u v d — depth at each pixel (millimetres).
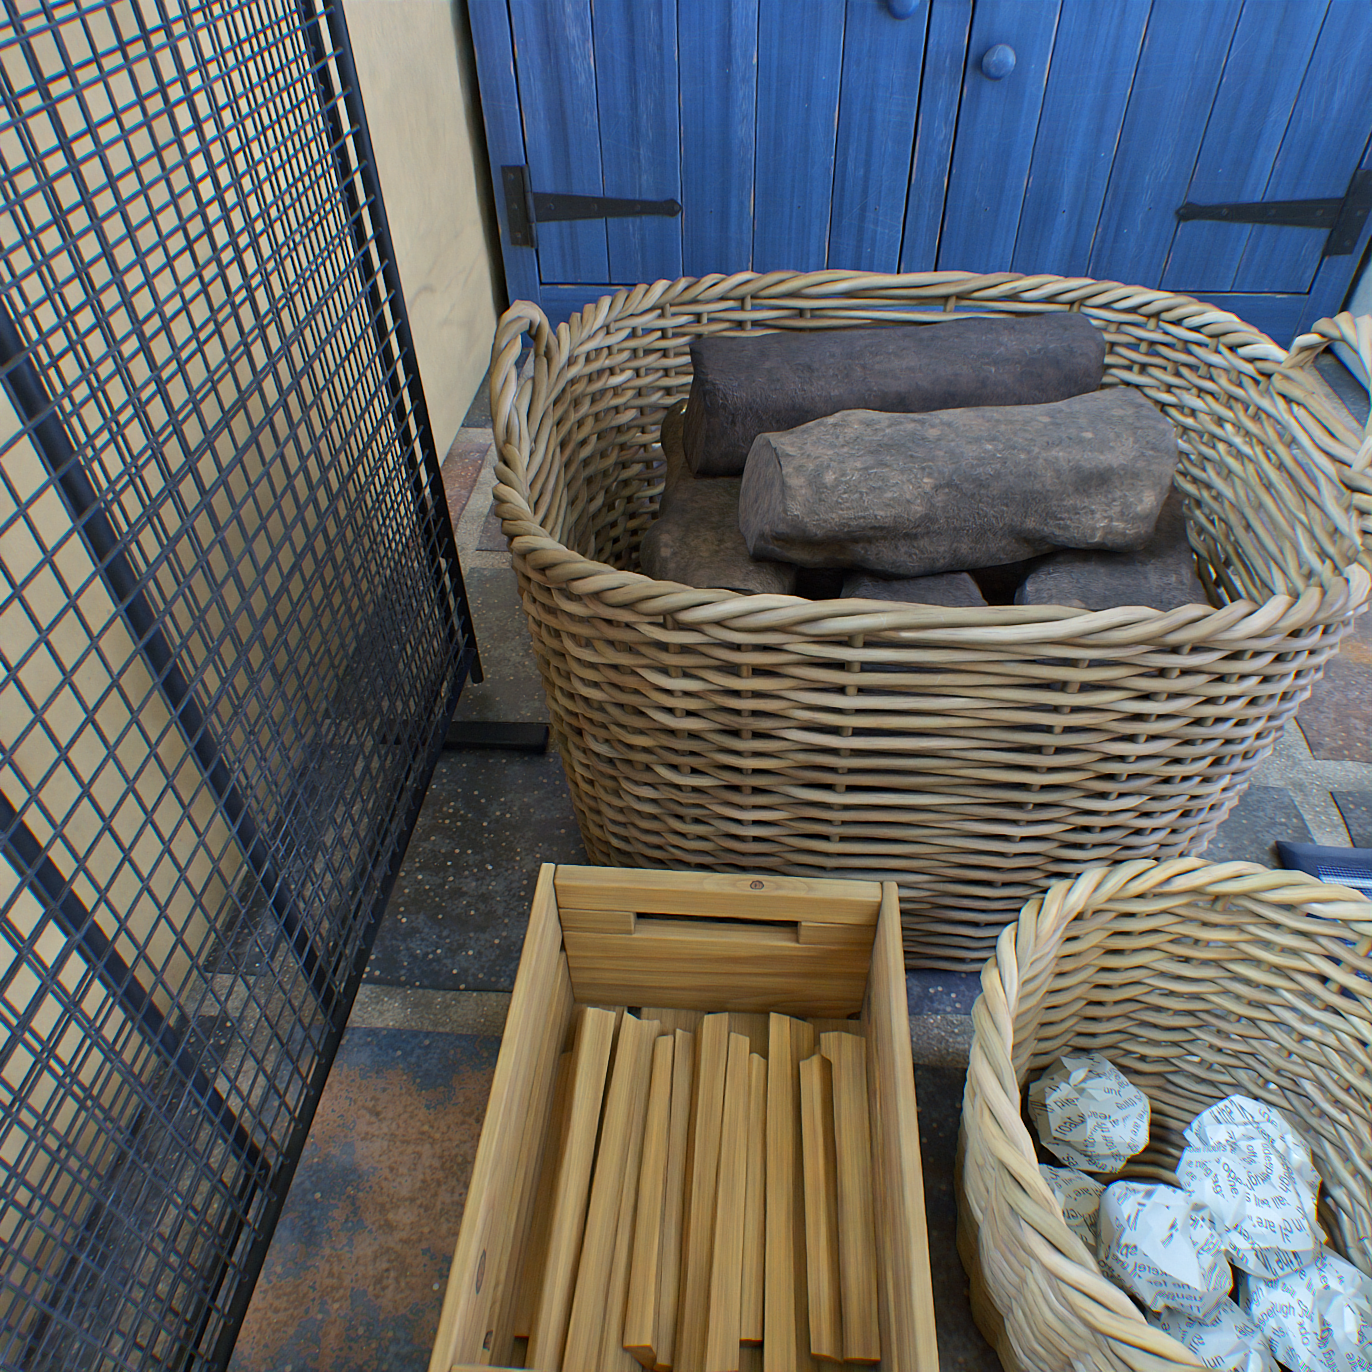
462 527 1139
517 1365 542
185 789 706
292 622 557
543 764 873
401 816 742
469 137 1290
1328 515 585
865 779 566
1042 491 563
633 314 768
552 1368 522
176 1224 466
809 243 1332
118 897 636
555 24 1186
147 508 423
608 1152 593
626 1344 528
